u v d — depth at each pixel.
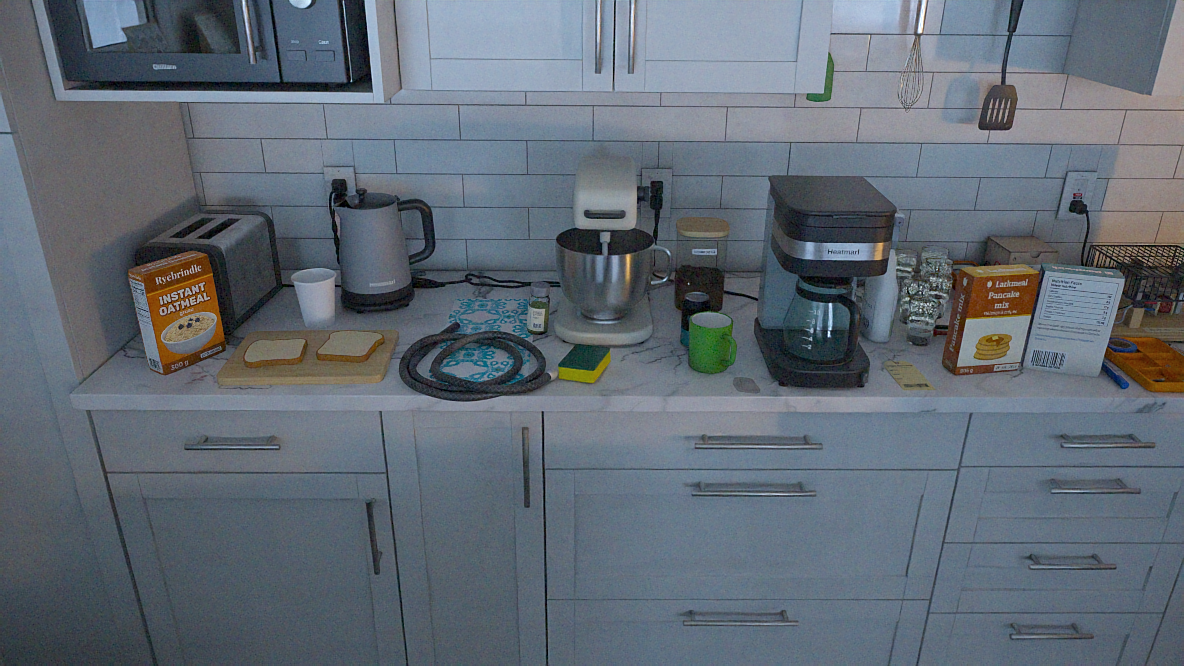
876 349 1.732
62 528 1.713
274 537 1.726
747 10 1.582
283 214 2.059
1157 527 1.728
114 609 1.787
